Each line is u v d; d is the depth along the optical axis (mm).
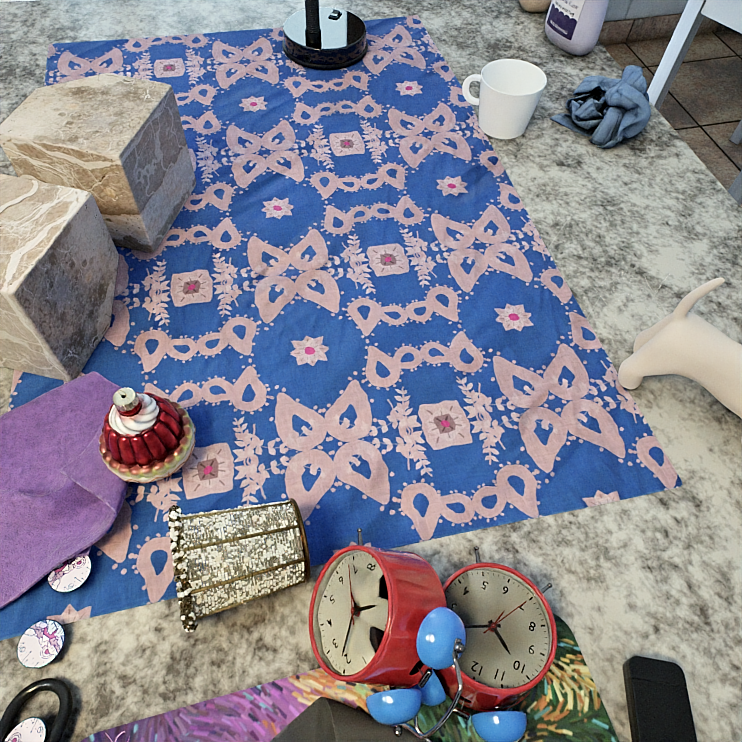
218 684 432
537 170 780
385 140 805
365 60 915
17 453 522
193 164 762
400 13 1003
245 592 455
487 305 644
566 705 428
